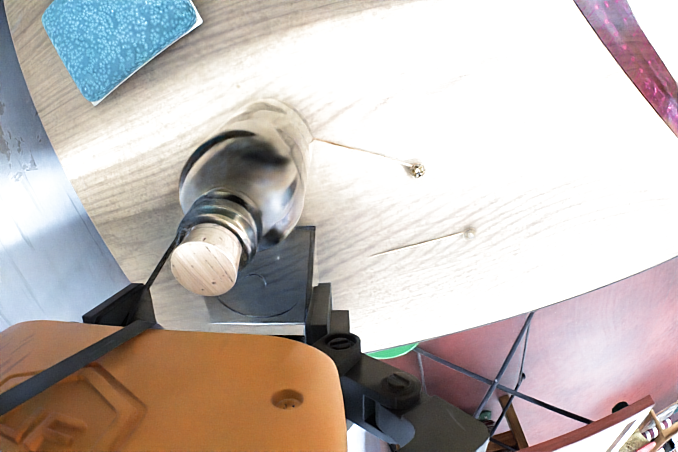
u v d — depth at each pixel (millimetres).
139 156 161
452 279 207
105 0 109
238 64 142
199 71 142
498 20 134
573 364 1521
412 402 79
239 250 78
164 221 180
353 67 145
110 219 178
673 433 1671
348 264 198
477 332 1319
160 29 118
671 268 1232
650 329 1459
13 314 131
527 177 174
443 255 198
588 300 1277
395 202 179
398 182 174
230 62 141
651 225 194
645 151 166
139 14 114
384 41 140
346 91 150
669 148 165
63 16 109
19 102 154
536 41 138
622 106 153
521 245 197
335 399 58
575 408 1810
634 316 1376
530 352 1423
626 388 1790
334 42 139
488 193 178
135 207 175
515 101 153
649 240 201
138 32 117
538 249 199
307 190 174
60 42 114
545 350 1427
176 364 61
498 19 134
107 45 118
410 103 154
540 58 142
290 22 134
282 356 66
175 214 178
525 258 202
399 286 208
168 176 167
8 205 142
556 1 128
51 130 149
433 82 149
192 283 74
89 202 172
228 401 52
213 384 56
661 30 128
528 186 177
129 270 196
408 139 163
